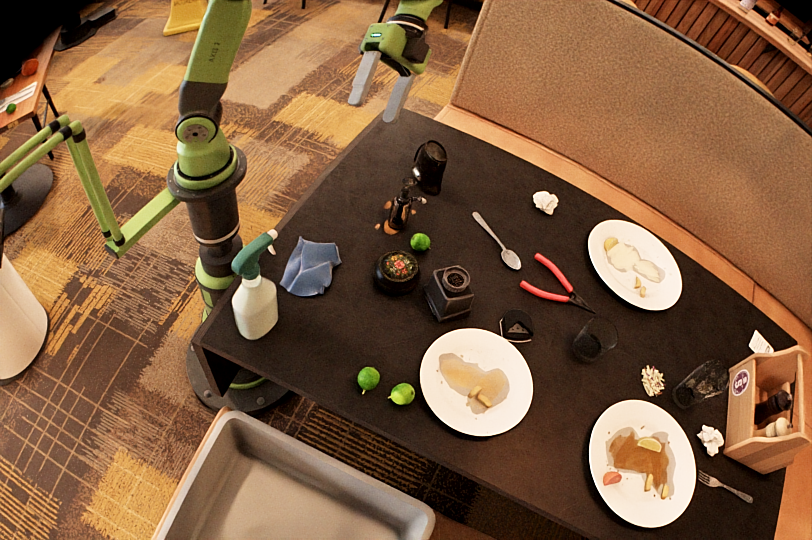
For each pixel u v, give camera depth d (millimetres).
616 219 1309
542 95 1479
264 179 1937
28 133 1740
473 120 1689
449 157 1235
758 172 1344
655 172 1589
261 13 2235
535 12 1156
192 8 1952
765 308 1805
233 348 1007
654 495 1127
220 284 1183
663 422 1160
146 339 1695
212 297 1228
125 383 1647
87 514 1527
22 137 1728
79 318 1648
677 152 1458
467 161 1244
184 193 843
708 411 1226
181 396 1685
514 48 1325
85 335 1642
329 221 1116
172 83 1976
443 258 1153
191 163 788
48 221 1686
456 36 2459
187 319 1744
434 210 1181
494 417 1078
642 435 1154
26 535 1450
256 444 1235
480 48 1369
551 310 1183
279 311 1044
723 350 1288
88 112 1841
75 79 1872
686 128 1345
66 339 1621
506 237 1206
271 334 1030
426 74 2295
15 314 1331
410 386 1028
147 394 1658
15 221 1623
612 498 1087
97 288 1687
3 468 1469
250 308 908
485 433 1055
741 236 1645
